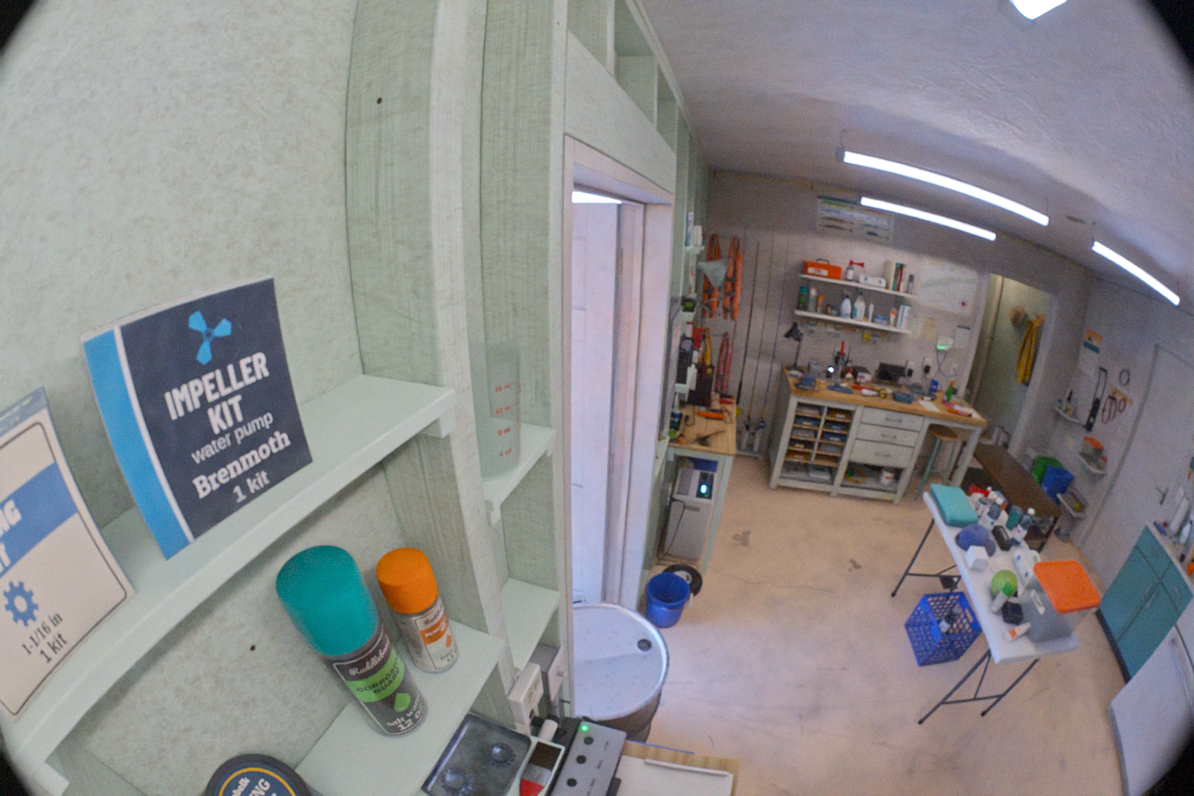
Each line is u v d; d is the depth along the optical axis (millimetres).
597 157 533
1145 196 345
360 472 211
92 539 72
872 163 1300
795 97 1088
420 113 223
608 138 565
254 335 151
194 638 164
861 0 425
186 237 152
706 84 1123
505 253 457
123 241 112
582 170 533
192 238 157
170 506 115
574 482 1785
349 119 238
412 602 313
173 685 136
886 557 2433
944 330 2850
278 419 171
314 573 229
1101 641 1037
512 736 512
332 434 225
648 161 849
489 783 434
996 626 1017
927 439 3236
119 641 67
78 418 100
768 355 3491
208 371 131
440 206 256
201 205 156
